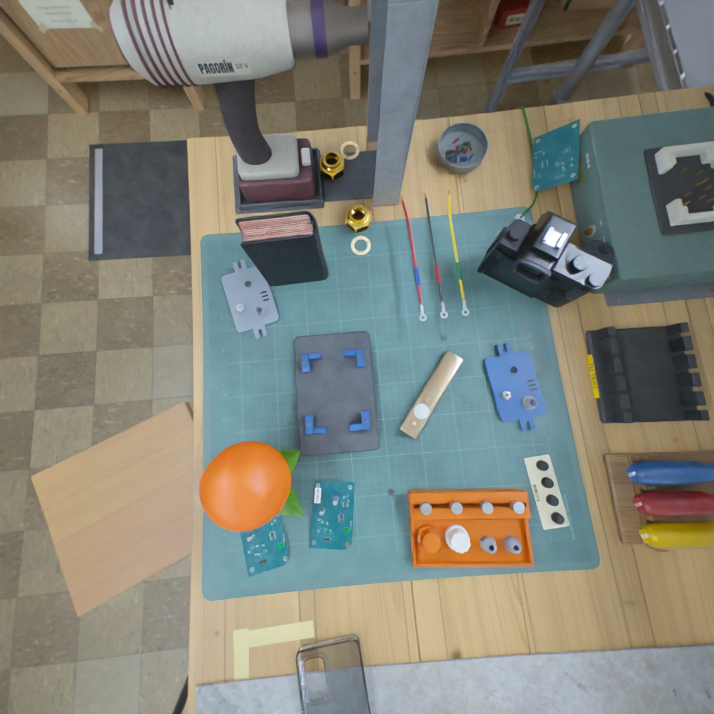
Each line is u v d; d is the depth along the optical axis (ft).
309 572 1.378
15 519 4.237
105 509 2.679
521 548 1.333
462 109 5.105
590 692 1.304
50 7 3.931
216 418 1.482
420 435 1.461
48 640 4.023
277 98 5.168
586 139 1.518
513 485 1.425
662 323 1.538
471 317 1.545
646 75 5.146
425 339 1.531
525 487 1.423
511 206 1.640
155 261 4.767
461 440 1.456
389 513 1.411
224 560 1.389
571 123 1.555
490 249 1.497
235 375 1.512
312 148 1.657
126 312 4.650
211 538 1.403
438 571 1.375
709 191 1.430
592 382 1.492
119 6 0.950
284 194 1.598
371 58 1.312
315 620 1.358
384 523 1.404
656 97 1.720
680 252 1.400
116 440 2.762
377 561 1.382
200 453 1.465
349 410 1.450
